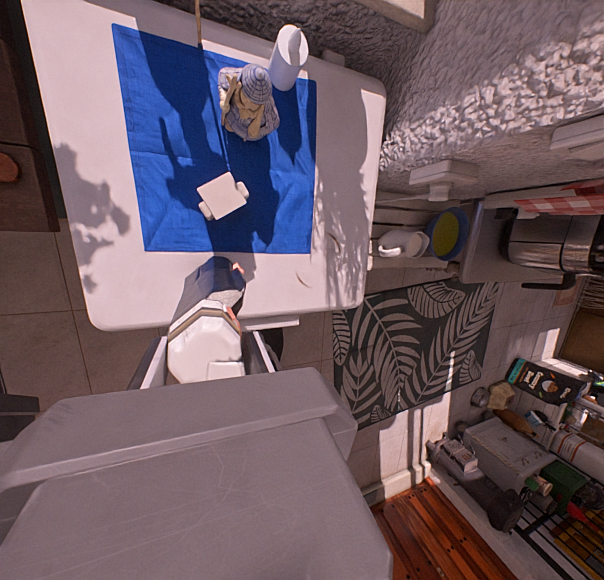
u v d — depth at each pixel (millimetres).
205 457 64
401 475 2337
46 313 1000
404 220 617
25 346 1003
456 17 339
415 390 2108
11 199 332
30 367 1028
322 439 74
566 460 2613
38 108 364
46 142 377
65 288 1002
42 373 1050
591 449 2270
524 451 2218
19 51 333
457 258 835
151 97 310
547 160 367
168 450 63
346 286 505
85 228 320
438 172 391
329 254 470
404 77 434
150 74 303
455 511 2195
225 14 393
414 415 2210
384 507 2221
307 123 390
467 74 329
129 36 288
